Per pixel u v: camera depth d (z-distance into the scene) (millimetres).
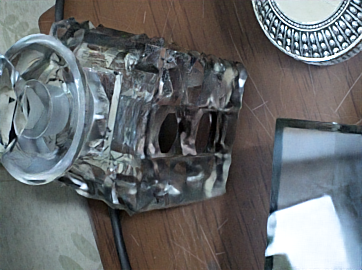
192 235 305
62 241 332
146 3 317
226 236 297
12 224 304
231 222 296
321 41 254
